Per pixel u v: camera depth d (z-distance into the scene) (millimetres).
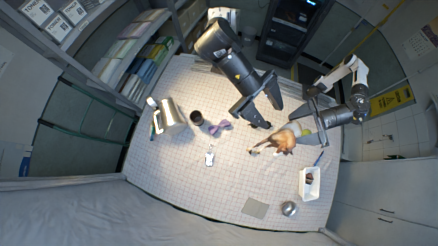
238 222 544
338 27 1113
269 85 259
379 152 786
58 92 486
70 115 628
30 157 308
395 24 494
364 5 637
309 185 584
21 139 251
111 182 494
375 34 823
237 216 555
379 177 510
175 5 943
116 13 697
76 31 296
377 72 907
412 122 444
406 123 508
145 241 255
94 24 565
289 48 1479
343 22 1004
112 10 644
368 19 739
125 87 893
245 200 580
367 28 842
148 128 690
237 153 651
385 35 682
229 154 650
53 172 484
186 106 727
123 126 1341
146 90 1113
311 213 535
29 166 295
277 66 1833
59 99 506
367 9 649
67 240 104
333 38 1312
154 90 762
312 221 519
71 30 287
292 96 728
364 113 205
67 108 589
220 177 617
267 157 643
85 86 713
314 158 632
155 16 826
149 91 1108
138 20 830
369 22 759
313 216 528
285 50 1542
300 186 568
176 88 762
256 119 274
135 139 671
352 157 1168
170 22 1126
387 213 332
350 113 228
